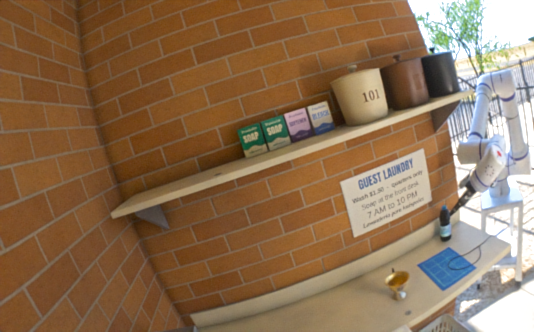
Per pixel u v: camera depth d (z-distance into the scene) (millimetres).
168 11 969
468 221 2474
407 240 1139
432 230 1151
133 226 1024
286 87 1041
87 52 948
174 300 1075
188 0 972
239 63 1016
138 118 997
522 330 1079
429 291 830
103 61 960
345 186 1094
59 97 723
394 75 900
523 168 1211
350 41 1048
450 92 911
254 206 1070
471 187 896
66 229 591
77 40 909
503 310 1220
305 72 1043
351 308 943
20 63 514
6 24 472
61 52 764
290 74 1038
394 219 1137
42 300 387
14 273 349
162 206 1035
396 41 1067
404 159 1111
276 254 1097
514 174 1294
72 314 456
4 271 331
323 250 1115
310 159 1074
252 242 1082
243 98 1029
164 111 1005
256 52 1018
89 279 601
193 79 1005
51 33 693
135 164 1011
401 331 689
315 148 826
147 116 1000
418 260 1050
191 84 1006
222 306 1090
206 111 1021
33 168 520
